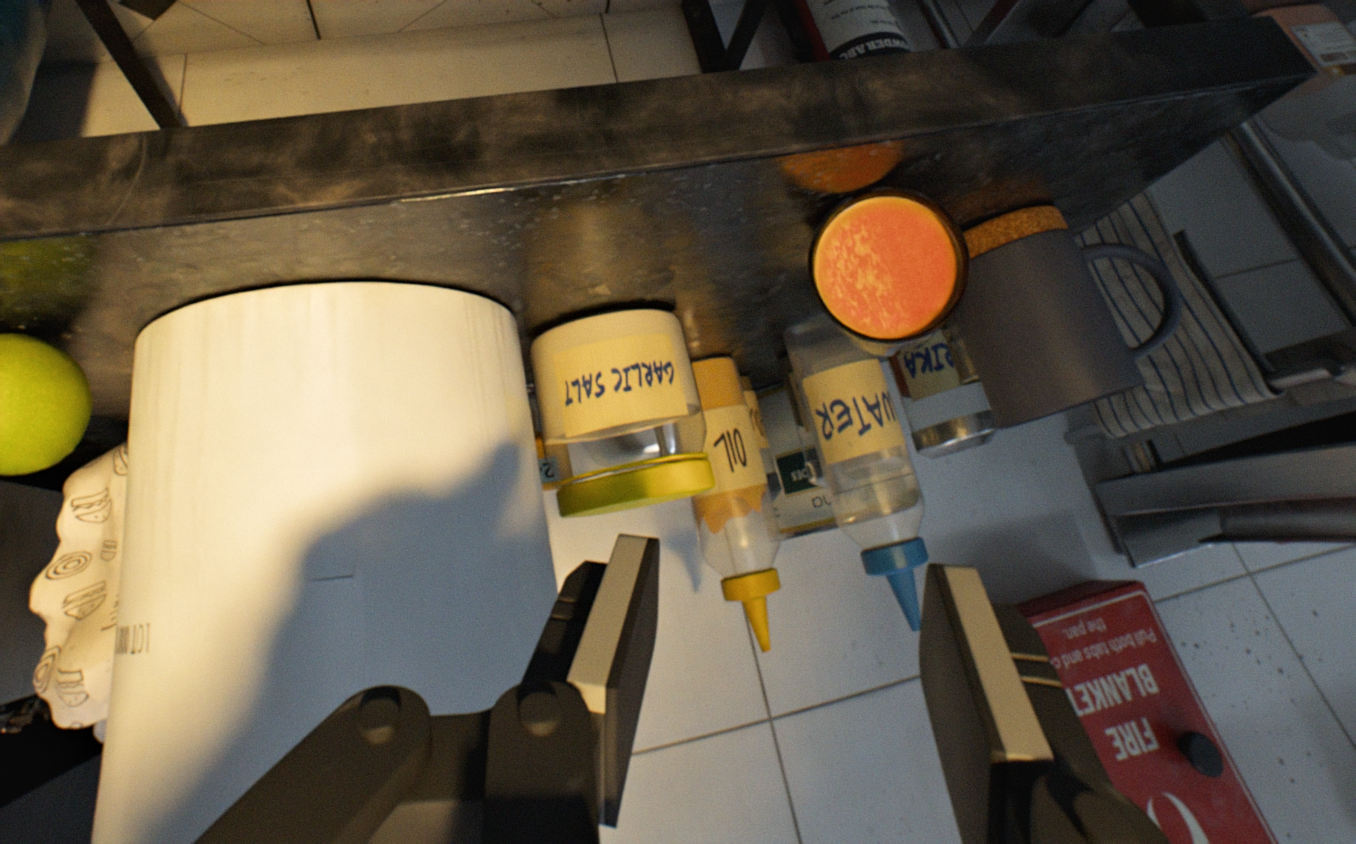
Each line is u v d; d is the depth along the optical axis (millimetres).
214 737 236
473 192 284
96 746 660
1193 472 731
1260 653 789
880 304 338
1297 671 782
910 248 343
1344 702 771
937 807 695
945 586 104
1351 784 733
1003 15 1029
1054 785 72
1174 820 642
